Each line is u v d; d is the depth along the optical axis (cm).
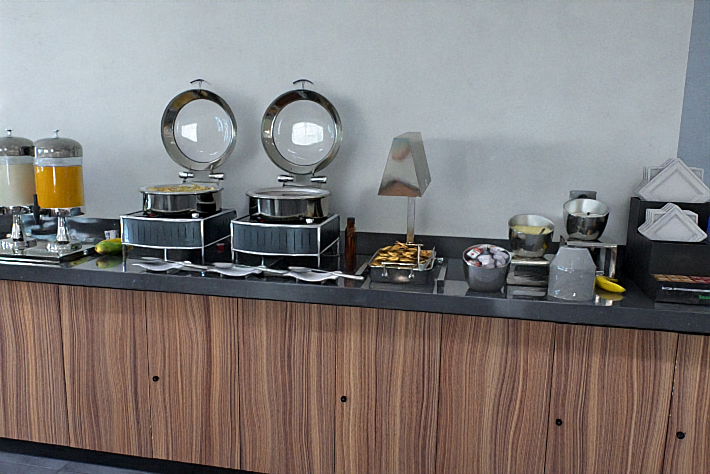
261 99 274.1
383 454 234.4
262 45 269.8
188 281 228.5
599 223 228.8
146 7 277.7
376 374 229.2
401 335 224.5
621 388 211.3
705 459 209.7
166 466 261.9
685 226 218.4
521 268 250.3
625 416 212.7
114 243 262.5
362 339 227.9
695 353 204.3
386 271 222.1
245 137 278.8
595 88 244.9
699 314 193.3
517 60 249.1
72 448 270.6
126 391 253.6
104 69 287.3
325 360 232.5
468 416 224.6
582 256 204.3
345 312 227.5
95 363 254.3
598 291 216.4
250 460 247.0
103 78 288.2
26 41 293.1
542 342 214.2
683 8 233.6
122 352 250.6
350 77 264.3
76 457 271.0
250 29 269.6
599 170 250.0
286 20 265.7
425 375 225.3
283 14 265.5
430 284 222.3
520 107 252.0
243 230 235.9
